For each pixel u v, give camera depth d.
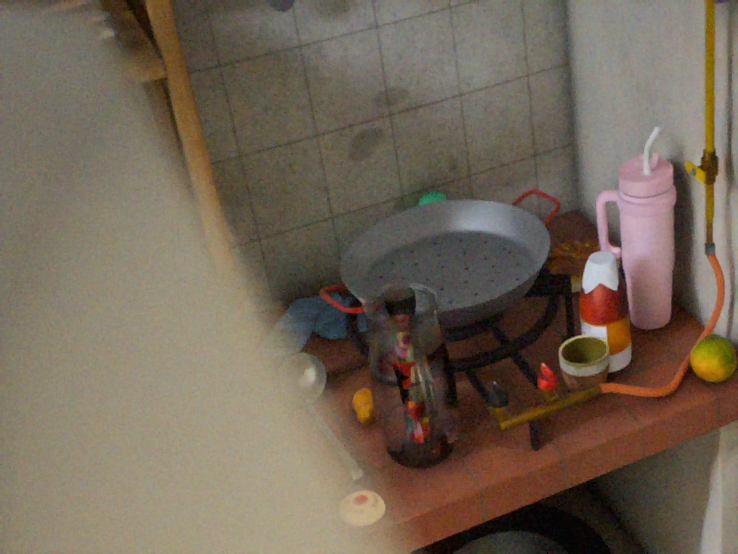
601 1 2.377
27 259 0.128
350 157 2.475
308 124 2.411
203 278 0.138
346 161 2.475
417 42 2.434
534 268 2.283
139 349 0.119
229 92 2.324
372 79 2.427
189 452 0.107
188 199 0.156
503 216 2.389
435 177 2.571
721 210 2.166
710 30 1.953
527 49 2.538
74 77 0.183
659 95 2.263
